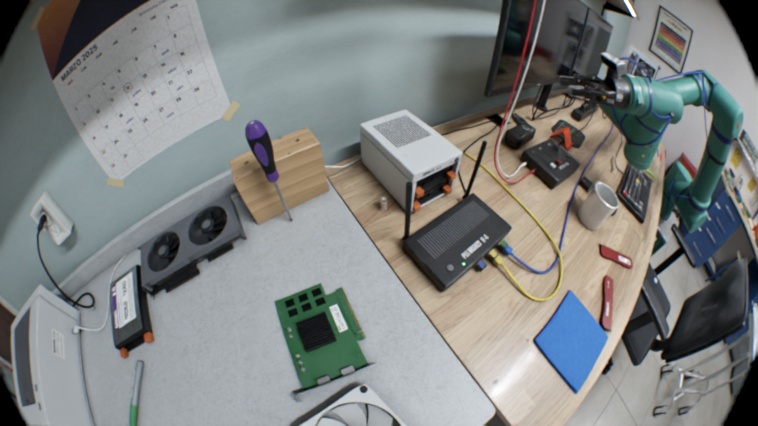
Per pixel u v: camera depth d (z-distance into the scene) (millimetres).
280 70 401
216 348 299
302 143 391
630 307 348
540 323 367
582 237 470
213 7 248
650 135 327
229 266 384
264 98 424
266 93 419
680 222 1272
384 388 277
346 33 412
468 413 248
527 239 475
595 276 408
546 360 324
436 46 536
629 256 425
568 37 488
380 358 303
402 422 231
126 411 189
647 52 1069
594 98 344
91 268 324
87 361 216
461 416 247
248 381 274
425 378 283
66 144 190
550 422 253
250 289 361
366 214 522
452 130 705
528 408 279
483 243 440
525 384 306
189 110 347
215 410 240
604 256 427
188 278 360
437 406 259
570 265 431
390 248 473
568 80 406
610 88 334
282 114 471
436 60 570
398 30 458
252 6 285
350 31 412
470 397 262
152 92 278
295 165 395
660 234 667
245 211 456
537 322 369
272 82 410
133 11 159
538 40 441
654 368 663
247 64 357
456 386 273
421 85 610
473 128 716
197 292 352
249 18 298
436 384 277
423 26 476
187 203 429
